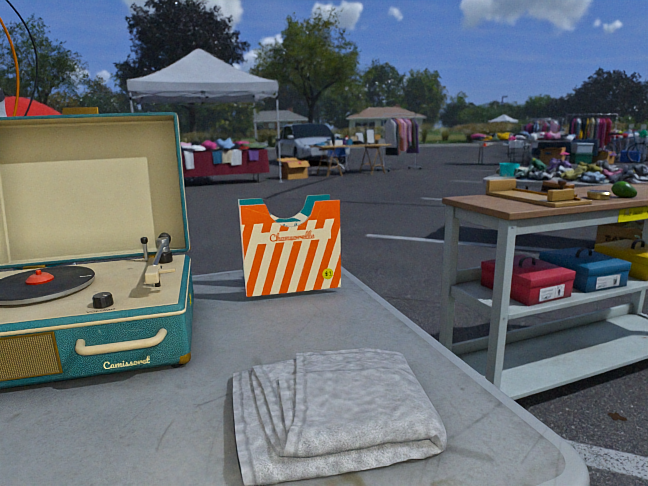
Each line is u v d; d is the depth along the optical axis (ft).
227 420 1.494
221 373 1.798
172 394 1.652
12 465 1.274
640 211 4.893
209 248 13.263
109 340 1.716
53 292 1.813
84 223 2.533
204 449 1.352
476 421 1.455
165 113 2.482
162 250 2.209
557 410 5.161
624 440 4.584
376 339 2.070
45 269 2.152
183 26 100.507
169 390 1.679
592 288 5.062
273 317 2.349
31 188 2.440
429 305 8.502
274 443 1.274
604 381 5.719
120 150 2.563
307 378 1.559
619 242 6.090
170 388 1.692
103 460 1.303
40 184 2.452
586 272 4.995
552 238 13.523
